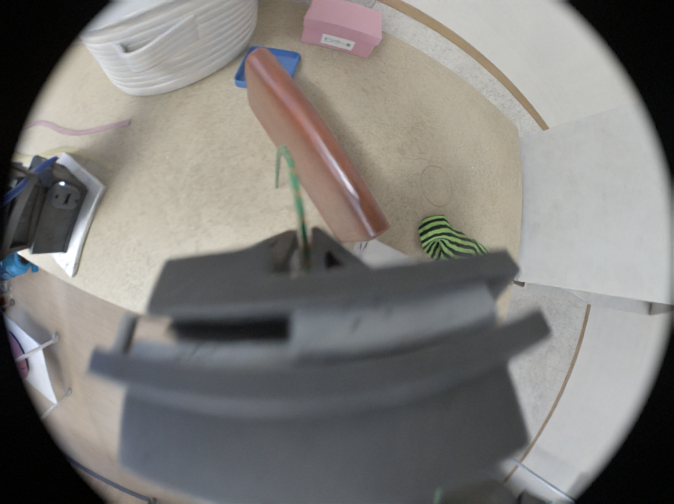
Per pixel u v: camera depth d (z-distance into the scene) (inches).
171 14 3.02
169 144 7.64
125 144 6.76
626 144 5.23
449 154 12.22
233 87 8.31
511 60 8.69
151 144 7.31
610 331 15.97
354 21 7.83
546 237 13.59
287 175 9.48
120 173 6.86
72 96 4.37
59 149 4.71
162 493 27.65
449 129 12.23
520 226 15.12
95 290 6.60
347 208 6.72
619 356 12.73
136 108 6.67
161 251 7.91
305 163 7.13
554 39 4.74
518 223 14.99
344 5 7.58
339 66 9.84
